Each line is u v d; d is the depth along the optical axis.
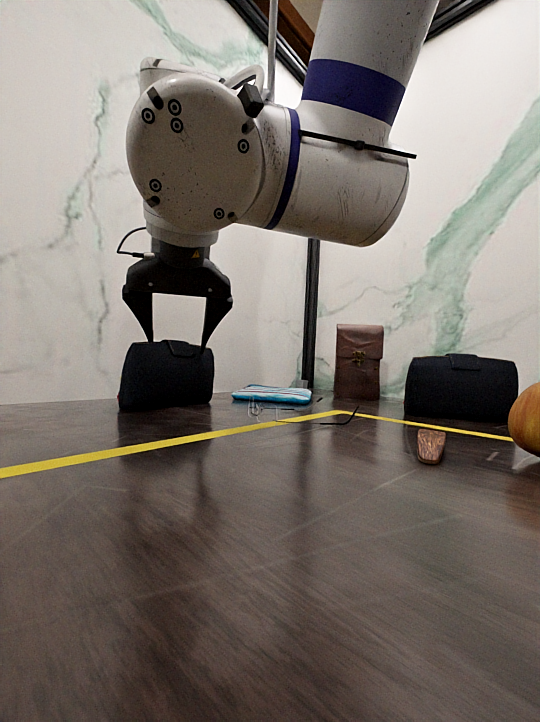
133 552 0.135
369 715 0.077
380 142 0.273
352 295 0.939
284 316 0.948
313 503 0.190
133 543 0.142
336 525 0.166
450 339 0.762
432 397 0.525
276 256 0.910
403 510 0.187
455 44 0.769
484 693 0.083
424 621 0.106
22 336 0.487
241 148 0.227
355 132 0.259
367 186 0.281
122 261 0.593
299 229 0.306
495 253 0.705
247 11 0.764
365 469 0.256
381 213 0.299
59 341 0.523
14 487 0.193
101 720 0.073
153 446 0.292
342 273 0.964
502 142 0.701
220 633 0.097
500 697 0.082
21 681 0.081
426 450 0.285
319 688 0.082
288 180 0.261
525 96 0.676
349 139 0.261
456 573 0.131
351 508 0.186
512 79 0.692
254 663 0.088
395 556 0.141
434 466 0.272
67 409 0.458
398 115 0.859
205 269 0.450
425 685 0.084
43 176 0.498
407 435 0.390
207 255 0.504
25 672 0.083
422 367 0.535
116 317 0.589
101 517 0.163
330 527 0.163
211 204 0.247
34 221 0.492
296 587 0.119
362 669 0.088
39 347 0.504
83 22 0.530
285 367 0.962
